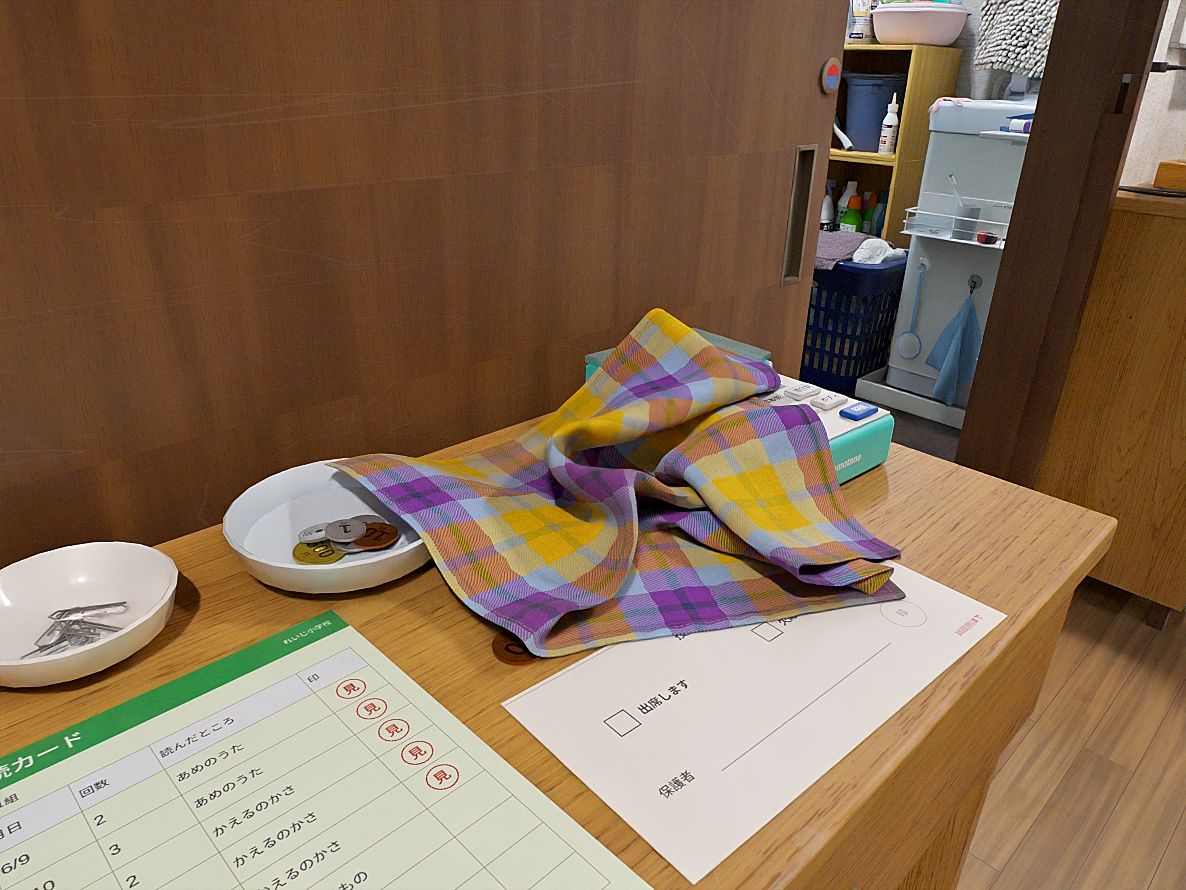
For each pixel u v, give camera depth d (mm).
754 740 298
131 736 291
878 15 2694
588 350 618
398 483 411
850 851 307
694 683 325
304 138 420
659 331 509
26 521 386
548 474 482
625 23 541
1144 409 1494
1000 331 1572
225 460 446
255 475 461
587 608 349
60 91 342
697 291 687
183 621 354
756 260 732
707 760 288
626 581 386
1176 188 1520
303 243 437
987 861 1122
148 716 300
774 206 725
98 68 348
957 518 452
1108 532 444
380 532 408
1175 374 1443
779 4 643
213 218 401
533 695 316
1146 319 1452
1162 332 1440
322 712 305
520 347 570
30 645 330
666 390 463
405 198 471
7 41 324
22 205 345
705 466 422
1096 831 1170
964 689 327
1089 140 1377
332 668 327
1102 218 1400
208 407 430
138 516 423
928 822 388
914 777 339
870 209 3045
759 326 770
